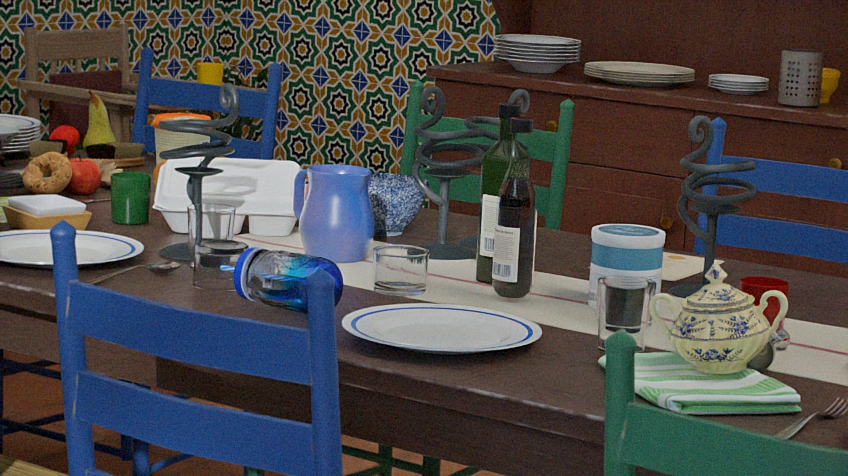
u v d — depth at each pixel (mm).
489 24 5460
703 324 2315
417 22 5597
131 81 5690
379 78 5700
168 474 4304
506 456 2318
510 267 2720
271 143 4073
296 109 5891
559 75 4967
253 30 5944
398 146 5694
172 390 2612
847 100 4741
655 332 2603
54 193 3382
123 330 2093
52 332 2727
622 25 5194
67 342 2161
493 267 2742
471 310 2595
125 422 2130
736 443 1694
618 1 5191
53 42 5097
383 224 3177
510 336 2473
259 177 3154
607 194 4789
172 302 2624
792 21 4918
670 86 4843
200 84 4193
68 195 3419
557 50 4972
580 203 4836
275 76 4058
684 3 5082
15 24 5279
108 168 3513
